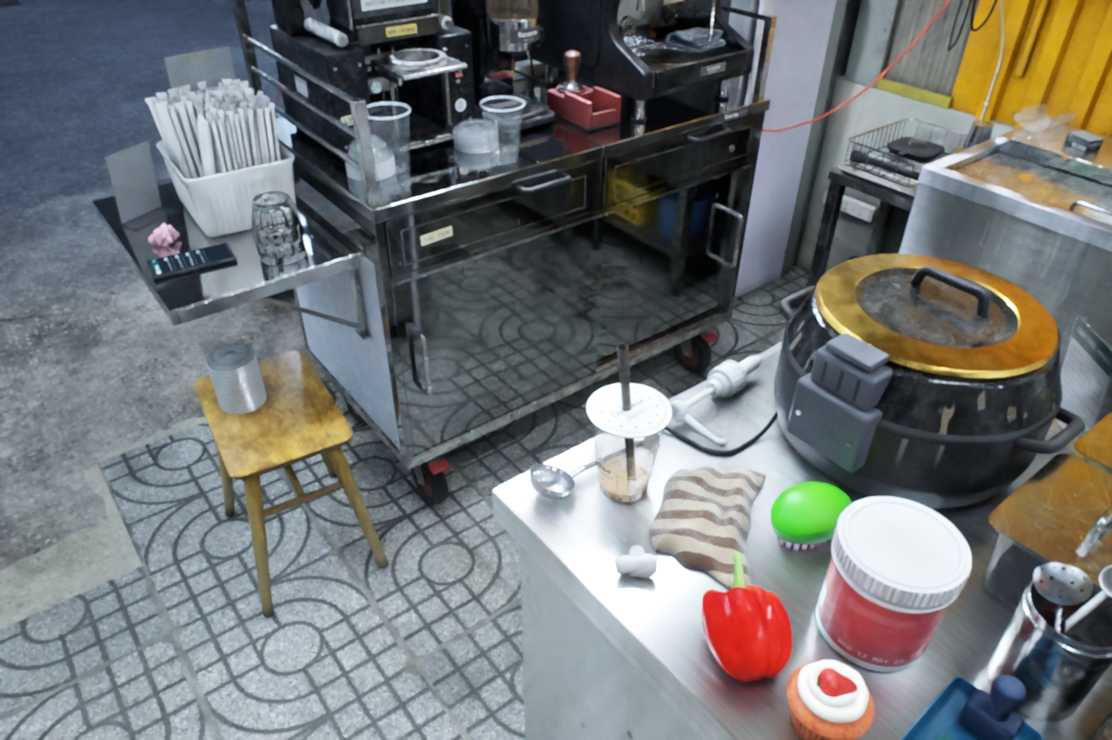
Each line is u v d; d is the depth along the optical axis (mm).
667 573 887
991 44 2356
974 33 2382
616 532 936
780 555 910
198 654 1758
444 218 1646
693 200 2156
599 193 1894
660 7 2011
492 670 1733
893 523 774
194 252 1556
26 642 1779
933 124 2508
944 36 2462
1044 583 646
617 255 2074
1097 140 2054
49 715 1640
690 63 1892
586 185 1848
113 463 2247
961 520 956
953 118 2500
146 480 2194
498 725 1632
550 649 1121
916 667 795
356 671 1728
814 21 2514
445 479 2057
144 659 1747
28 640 1783
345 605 1866
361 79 1634
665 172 1991
